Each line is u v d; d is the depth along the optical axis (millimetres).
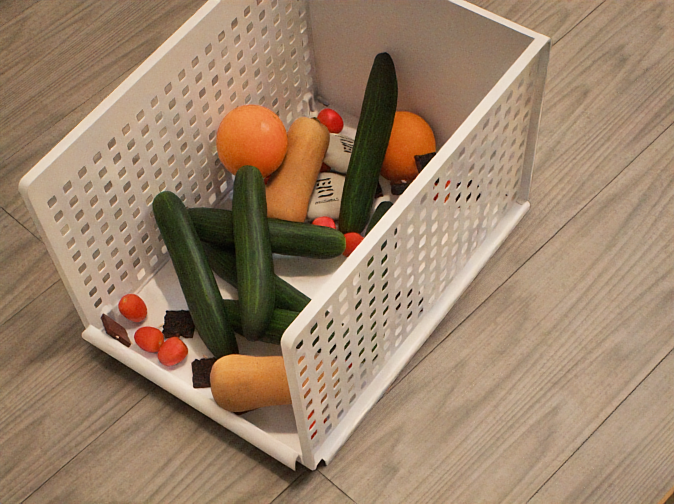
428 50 1088
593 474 1039
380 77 1109
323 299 851
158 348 1102
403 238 948
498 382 1091
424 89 1138
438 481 1043
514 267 1154
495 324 1122
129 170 1028
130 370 1117
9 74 1319
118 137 988
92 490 1056
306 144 1129
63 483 1060
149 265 1145
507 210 1172
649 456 1045
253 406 1031
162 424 1086
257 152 1088
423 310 1107
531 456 1051
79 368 1121
